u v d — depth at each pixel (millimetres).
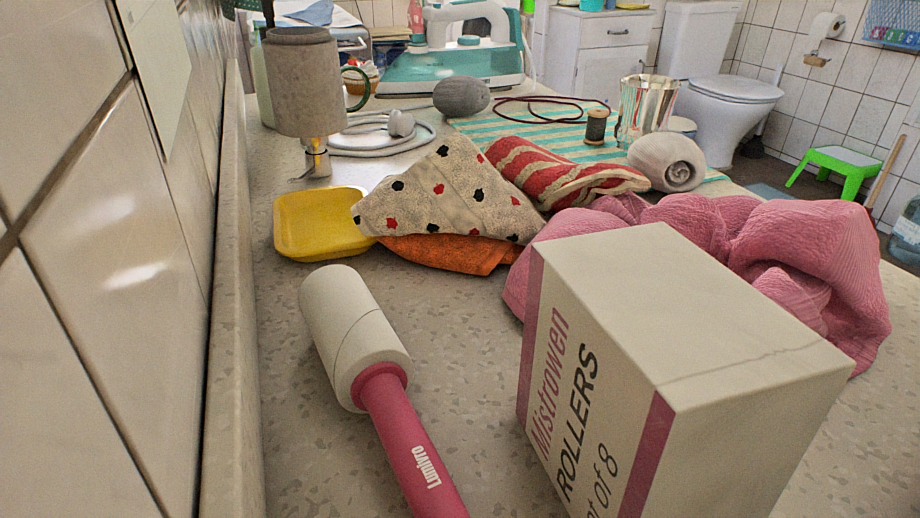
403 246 440
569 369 231
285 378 339
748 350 186
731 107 2607
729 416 173
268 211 538
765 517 231
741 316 202
